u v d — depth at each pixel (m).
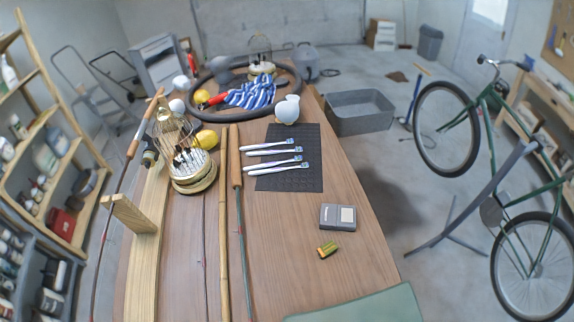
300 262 0.480
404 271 1.025
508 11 1.220
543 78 0.912
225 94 0.972
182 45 2.800
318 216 0.559
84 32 1.718
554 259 0.627
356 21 3.186
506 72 1.664
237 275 0.471
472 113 0.850
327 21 3.156
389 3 2.952
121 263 0.496
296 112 0.775
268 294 0.435
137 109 2.683
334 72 2.703
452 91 0.974
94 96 2.040
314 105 0.904
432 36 2.612
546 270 0.622
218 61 1.036
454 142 1.646
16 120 0.756
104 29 2.127
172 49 2.188
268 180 0.653
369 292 0.407
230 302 0.427
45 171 1.048
